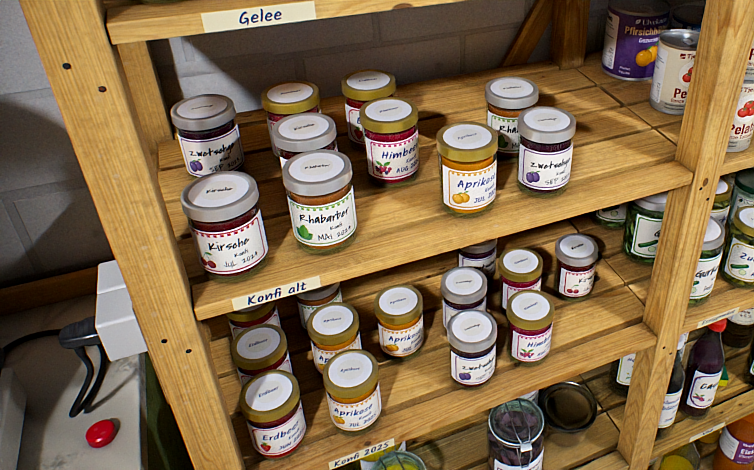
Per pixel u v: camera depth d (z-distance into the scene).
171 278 0.606
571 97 1.040
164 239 0.583
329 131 0.741
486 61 1.126
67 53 0.478
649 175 0.859
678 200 0.910
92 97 0.500
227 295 0.653
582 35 1.115
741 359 1.433
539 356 0.963
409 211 0.777
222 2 0.527
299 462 0.835
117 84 0.503
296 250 0.713
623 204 1.219
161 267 0.596
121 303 0.720
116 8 0.508
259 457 0.848
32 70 0.837
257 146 0.888
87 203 0.952
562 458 1.221
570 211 0.800
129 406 0.827
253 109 0.989
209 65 0.929
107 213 0.549
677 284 0.976
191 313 0.634
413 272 1.139
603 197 0.814
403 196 0.802
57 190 0.926
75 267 0.993
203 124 0.756
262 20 0.528
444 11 1.045
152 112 0.871
